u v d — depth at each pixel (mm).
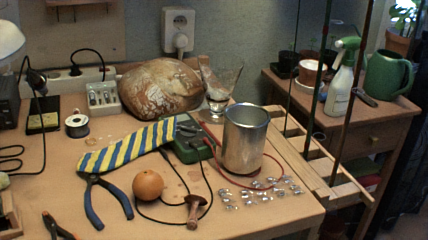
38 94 853
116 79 920
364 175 1128
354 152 977
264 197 600
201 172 658
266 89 1205
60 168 636
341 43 803
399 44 1145
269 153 721
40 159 653
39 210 544
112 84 865
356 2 1154
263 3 1042
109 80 903
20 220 506
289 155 728
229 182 640
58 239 499
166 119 726
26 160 646
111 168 637
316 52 1124
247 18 1050
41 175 615
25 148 677
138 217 553
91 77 882
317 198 635
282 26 1104
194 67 1035
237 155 629
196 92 810
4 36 432
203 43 1042
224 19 1026
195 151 666
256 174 658
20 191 575
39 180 603
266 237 567
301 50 1127
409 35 1148
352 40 812
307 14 1113
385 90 986
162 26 960
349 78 860
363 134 952
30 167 630
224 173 660
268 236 567
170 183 627
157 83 784
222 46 1068
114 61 963
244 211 581
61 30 870
